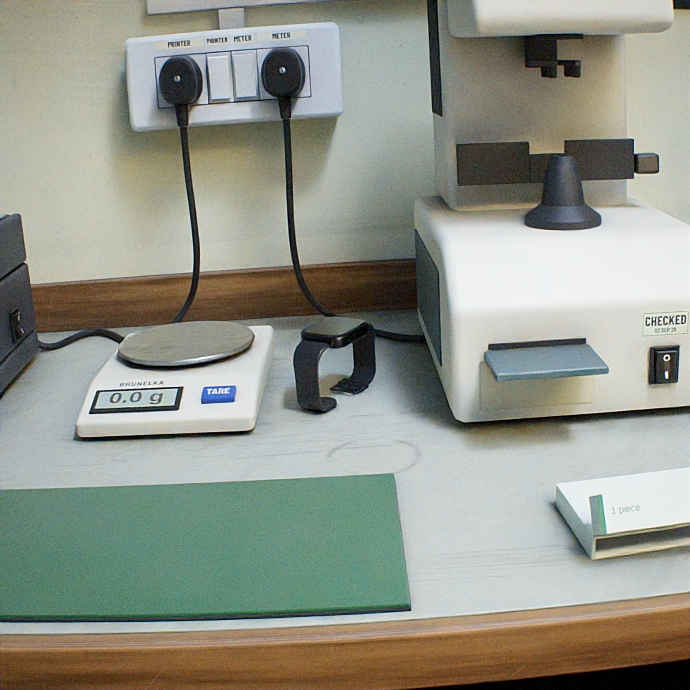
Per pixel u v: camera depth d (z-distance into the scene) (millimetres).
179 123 847
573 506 502
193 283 879
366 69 898
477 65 722
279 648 425
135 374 710
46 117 901
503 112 734
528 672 434
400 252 953
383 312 951
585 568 467
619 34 696
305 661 428
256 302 949
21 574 480
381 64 897
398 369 781
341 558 486
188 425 658
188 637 429
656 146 928
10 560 495
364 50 893
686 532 488
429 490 565
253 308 951
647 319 625
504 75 725
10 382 803
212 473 605
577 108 734
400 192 935
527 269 634
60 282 943
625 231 651
